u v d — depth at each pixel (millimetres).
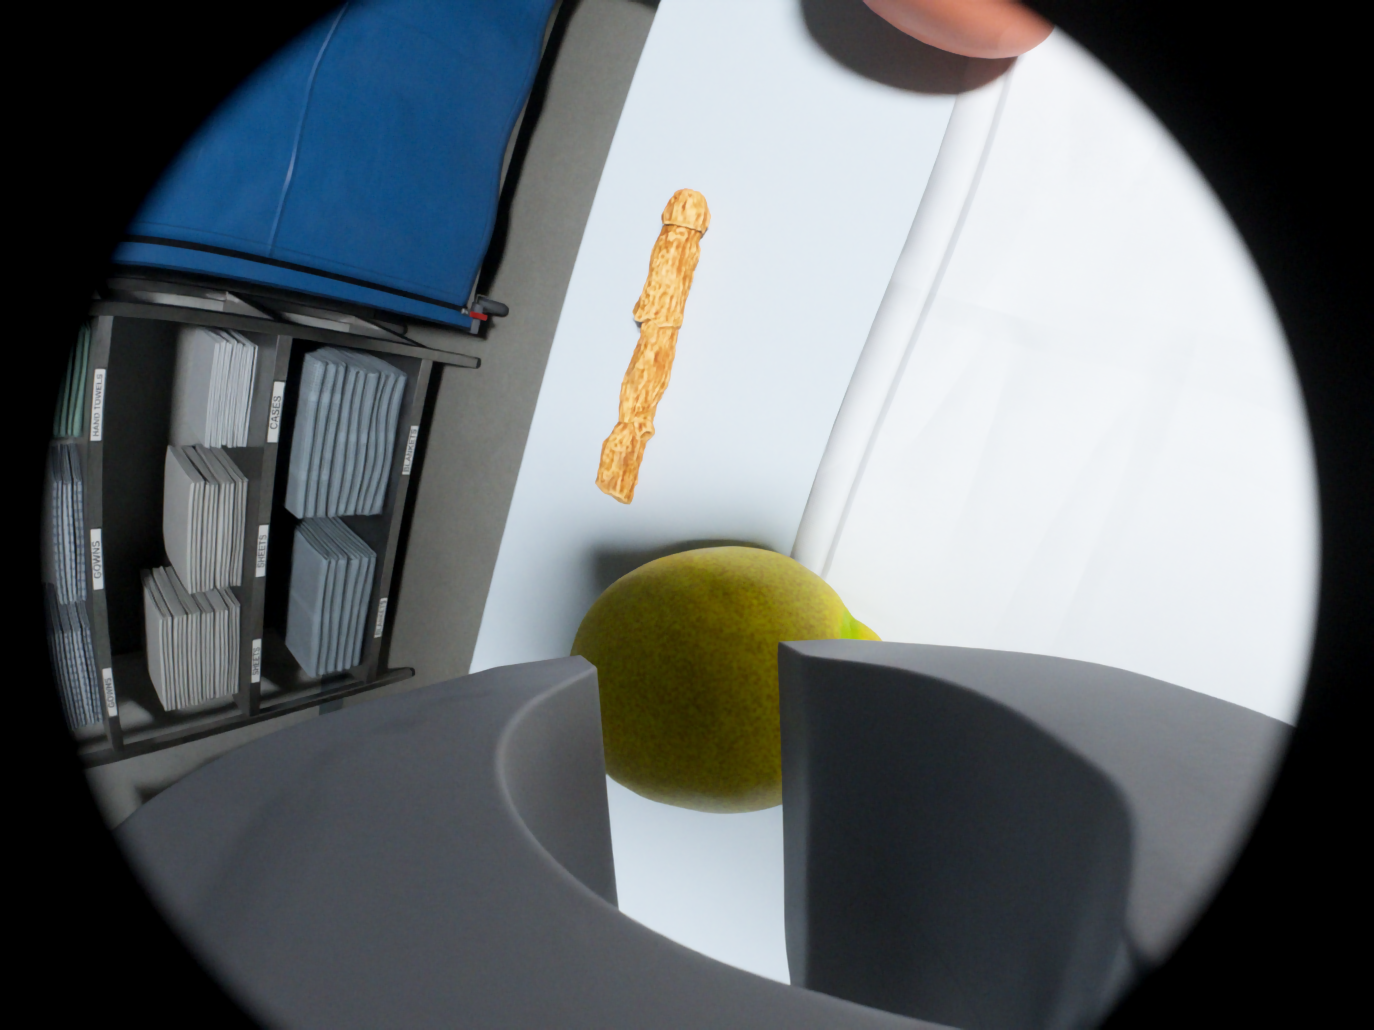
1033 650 147
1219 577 121
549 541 246
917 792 50
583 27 1246
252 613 1315
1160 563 129
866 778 58
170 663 1245
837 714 62
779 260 177
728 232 186
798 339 176
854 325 167
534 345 1421
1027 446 144
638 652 135
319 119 829
